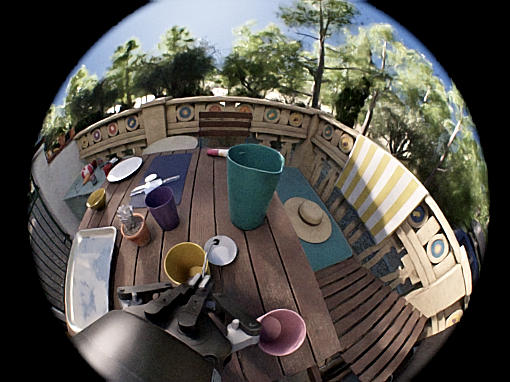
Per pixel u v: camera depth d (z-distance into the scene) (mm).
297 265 330
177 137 973
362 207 848
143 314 56
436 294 191
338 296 565
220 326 208
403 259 533
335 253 804
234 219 361
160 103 734
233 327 77
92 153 696
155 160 552
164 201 333
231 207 338
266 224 406
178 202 403
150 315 54
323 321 231
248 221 347
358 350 252
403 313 305
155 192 301
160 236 317
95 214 287
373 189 746
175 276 209
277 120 1194
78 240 191
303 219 896
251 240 362
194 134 1105
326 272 757
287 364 159
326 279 699
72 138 394
